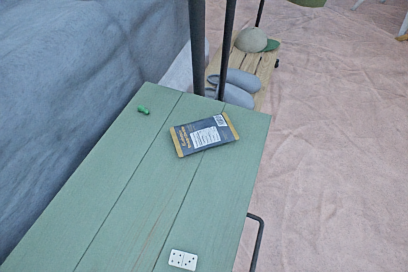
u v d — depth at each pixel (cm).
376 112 106.6
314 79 121.3
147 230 36.0
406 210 79.3
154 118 50.1
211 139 42.8
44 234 36.0
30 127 35.2
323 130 100.9
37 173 38.9
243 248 73.3
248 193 39.3
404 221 77.1
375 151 93.9
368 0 174.7
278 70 126.4
